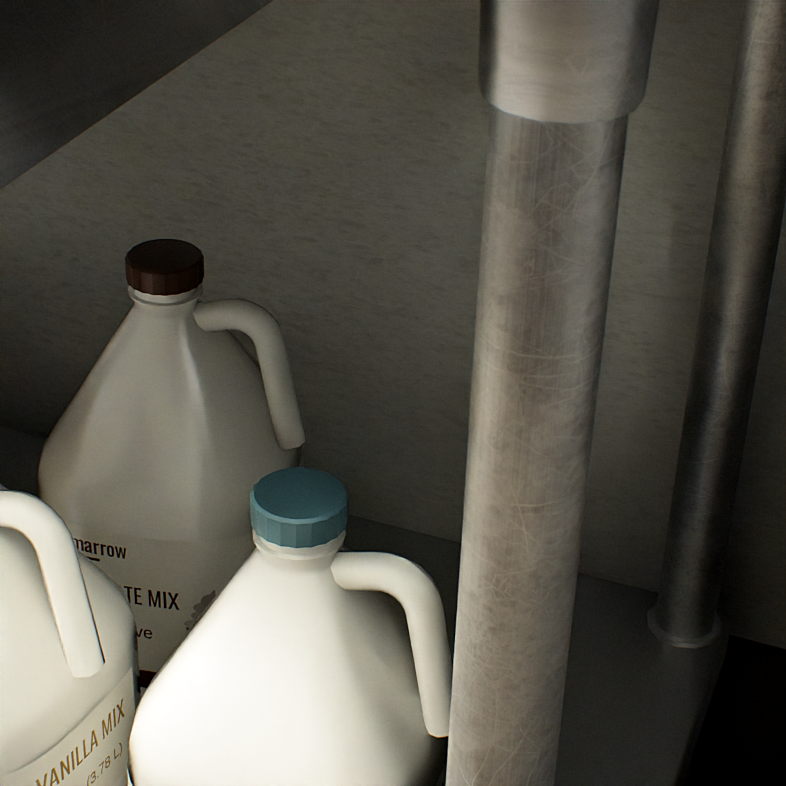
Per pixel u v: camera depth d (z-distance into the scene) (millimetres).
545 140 480
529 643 577
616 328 1146
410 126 1129
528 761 607
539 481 541
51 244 1291
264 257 1224
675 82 1046
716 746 1285
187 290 969
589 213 493
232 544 990
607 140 484
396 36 1100
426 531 1293
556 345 515
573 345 517
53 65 601
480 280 525
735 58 1025
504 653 579
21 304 1332
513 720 594
